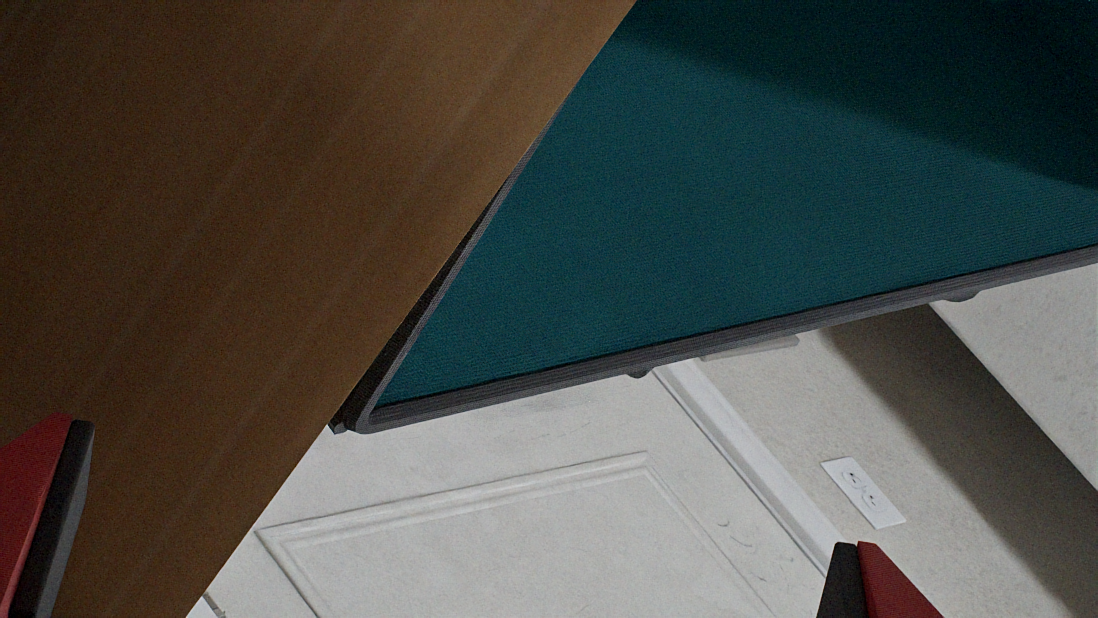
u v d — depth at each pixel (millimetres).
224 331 520
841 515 3731
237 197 517
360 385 578
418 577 3186
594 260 666
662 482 3571
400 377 602
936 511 3863
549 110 475
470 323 627
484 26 482
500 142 481
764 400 3838
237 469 520
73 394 544
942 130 789
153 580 534
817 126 758
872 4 821
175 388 528
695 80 745
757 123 744
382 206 497
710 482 3630
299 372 510
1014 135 807
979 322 3815
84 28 537
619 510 3481
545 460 3476
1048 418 3765
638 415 3655
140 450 534
